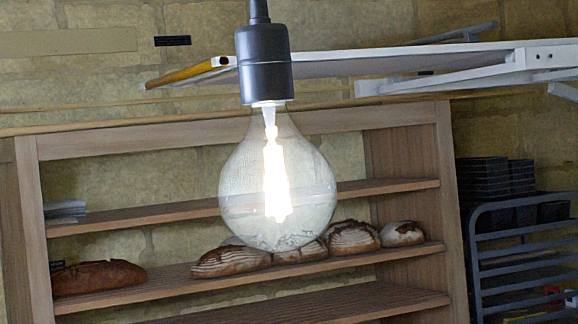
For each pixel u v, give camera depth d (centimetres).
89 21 338.0
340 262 310.1
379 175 372.8
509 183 352.1
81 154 273.6
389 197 367.3
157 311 346.9
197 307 353.1
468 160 357.4
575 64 232.7
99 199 338.4
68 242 333.4
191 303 352.9
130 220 280.5
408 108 321.2
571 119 431.2
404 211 358.1
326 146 377.5
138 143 280.8
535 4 424.1
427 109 324.4
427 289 348.5
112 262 296.3
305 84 374.2
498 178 350.0
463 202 355.2
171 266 338.3
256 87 69.5
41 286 267.9
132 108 344.0
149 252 346.5
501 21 416.4
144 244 344.8
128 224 280.2
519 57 228.1
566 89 338.4
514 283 357.5
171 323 329.3
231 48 361.1
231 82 265.4
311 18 376.1
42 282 268.1
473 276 335.5
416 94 328.8
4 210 306.3
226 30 360.3
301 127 303.8
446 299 327.5
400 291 350.1
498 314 368.6
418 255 352.1
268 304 348.5
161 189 348.3
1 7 325.0
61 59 333.8
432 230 341.5
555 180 426.6
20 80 327.7
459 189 364.8
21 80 327.9
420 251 323.4
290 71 70.7
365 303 331.9
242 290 361.4
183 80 253.5
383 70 277.7
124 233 341.8
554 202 371.6
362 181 362.4
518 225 355.2
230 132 293.4
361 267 383.7
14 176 272.1
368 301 335.0
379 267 379.5
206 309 354.3
